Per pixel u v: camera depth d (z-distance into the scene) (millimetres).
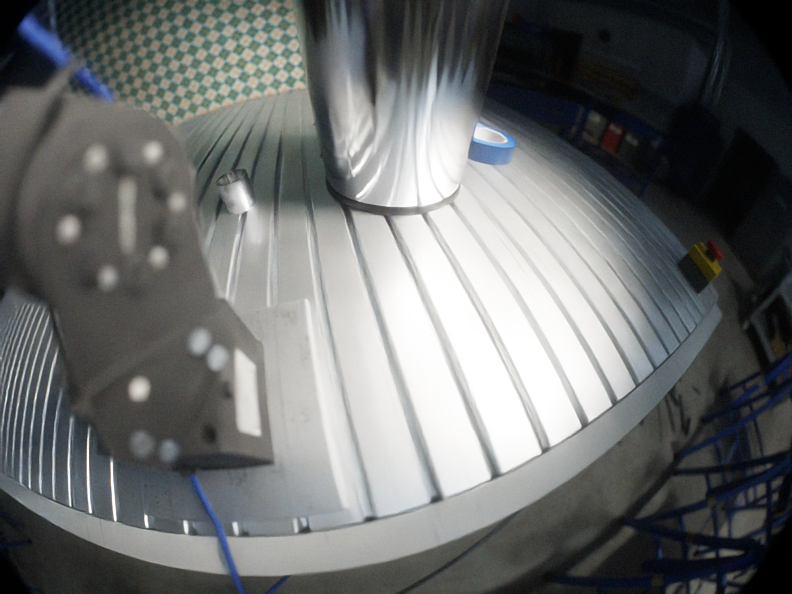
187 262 78
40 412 122
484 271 252
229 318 136
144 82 543
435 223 294
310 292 234
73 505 85
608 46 2318
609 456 744
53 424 122
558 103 1198
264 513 122
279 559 113
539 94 1146
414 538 127
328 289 236
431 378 189
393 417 173
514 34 2296
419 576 563
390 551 121
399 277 245
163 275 68
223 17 492
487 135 434
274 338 195
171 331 76
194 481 117
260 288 236
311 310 223
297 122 534
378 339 208
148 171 51
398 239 292
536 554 567
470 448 159
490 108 680
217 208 324
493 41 156
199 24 472
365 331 212
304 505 128
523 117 661
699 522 375
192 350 86
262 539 120
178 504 114
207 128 618
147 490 114
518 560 564
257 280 242
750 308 1213
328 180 316
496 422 169
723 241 2067
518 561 562
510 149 381
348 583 544
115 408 53
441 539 126
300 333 198
